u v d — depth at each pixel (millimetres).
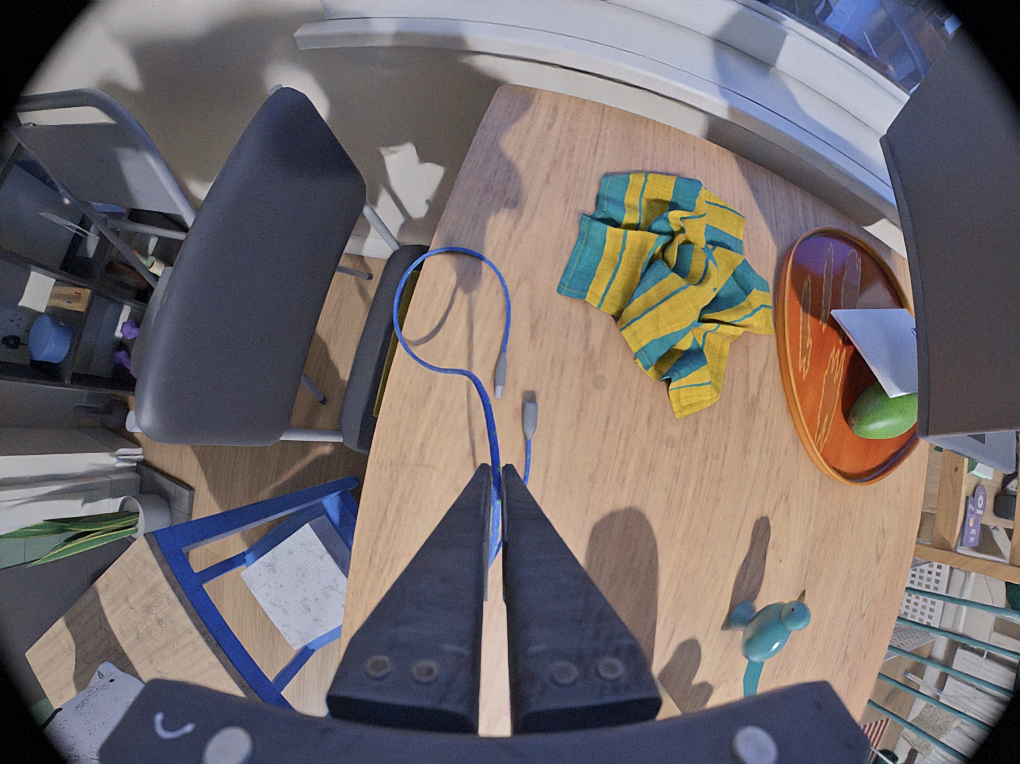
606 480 289
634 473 291
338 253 415
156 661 246
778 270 323
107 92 334
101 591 249
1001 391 106
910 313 321
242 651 295
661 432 295
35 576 499
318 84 393
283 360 364
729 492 293
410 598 62
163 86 349
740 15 262
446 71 370
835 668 278
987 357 117
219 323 260
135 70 304
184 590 278
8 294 508
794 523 294
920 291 179
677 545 286
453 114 456
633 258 298
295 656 729
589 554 282
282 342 355
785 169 375
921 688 987
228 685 253
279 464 983
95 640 238
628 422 295
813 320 313
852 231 342
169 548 291
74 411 743
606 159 323
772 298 318
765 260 322
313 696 894
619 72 298
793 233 331
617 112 333
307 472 987
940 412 153
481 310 298
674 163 329
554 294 303
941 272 155
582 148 323
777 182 339
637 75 295
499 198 310
